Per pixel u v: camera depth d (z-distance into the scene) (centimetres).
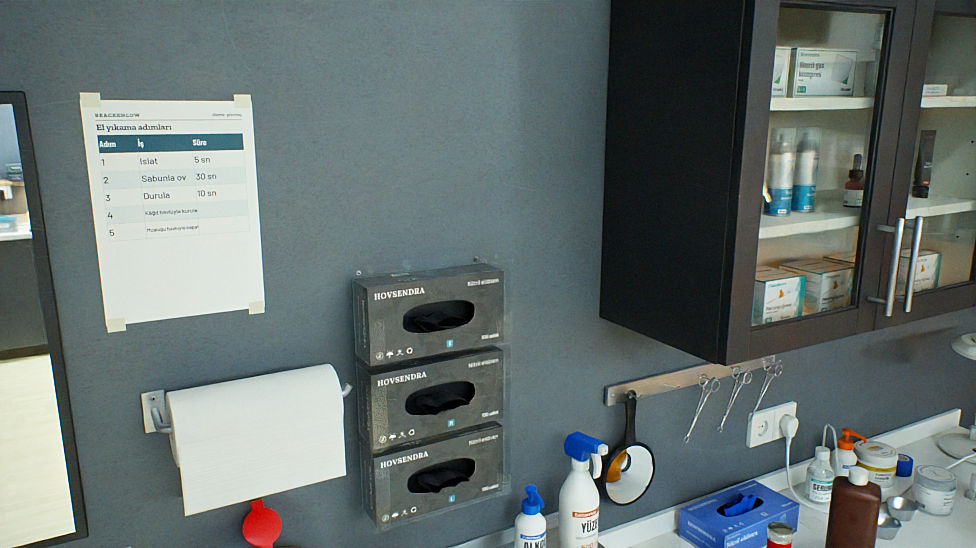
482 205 126.0
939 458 197.8
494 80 122.2
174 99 99.5
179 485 110.5
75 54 93.0
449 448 123.7
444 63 117.3
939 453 200.6
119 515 107.1
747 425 172.7
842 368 186.4
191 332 106.8
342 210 114.0
